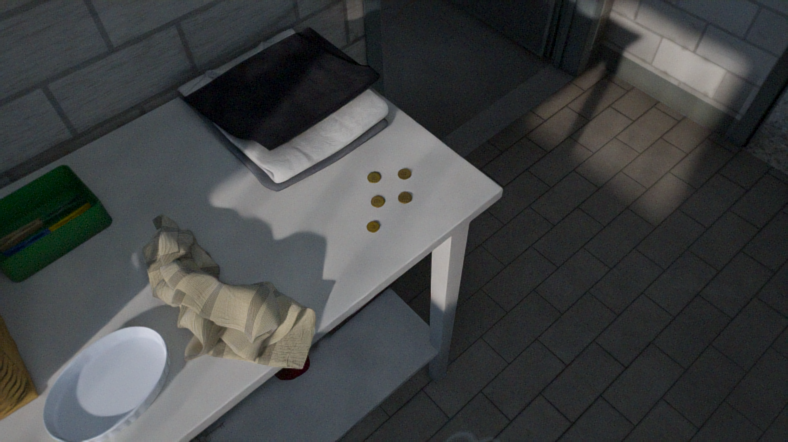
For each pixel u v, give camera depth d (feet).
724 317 6.039
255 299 2.796
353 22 4.654
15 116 3.351
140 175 3.552
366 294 3.064
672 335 5.938
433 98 7.947
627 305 6.135
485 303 6.180
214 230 3.311
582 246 6.557
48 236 3.083
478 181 3.471
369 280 3.106
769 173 7.083
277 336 2.919
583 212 6.820
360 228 3.298
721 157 7.242
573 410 5.532
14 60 3.170
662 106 7.758
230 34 3.959
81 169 3.588
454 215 3.335
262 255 3.210
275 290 2.984
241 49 4.092
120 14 3.392
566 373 5.734
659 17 7.168
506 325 6.033
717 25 6.700
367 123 3.572
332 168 3.553
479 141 7.485
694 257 6.447
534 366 5.780
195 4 3.661
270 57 3.827
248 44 4.106
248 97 3.638
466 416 5.518
